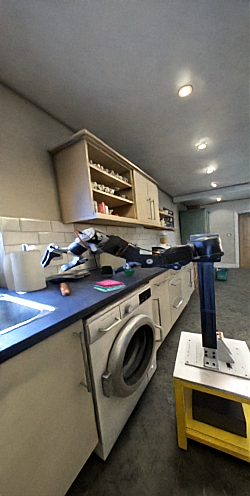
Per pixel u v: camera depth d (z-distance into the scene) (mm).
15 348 414
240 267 4768
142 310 1023
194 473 658
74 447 581
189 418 754
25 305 703
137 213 1600
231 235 4660
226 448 649
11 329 483
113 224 1765
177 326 1768
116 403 773
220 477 643
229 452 646
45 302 706
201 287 742
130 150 1755
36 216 1113
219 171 2465
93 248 518
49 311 612
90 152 1201
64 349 558
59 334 543
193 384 666
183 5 686
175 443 758
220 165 2258
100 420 679
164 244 2851
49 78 952
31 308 680
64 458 546
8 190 976
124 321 850
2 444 403
